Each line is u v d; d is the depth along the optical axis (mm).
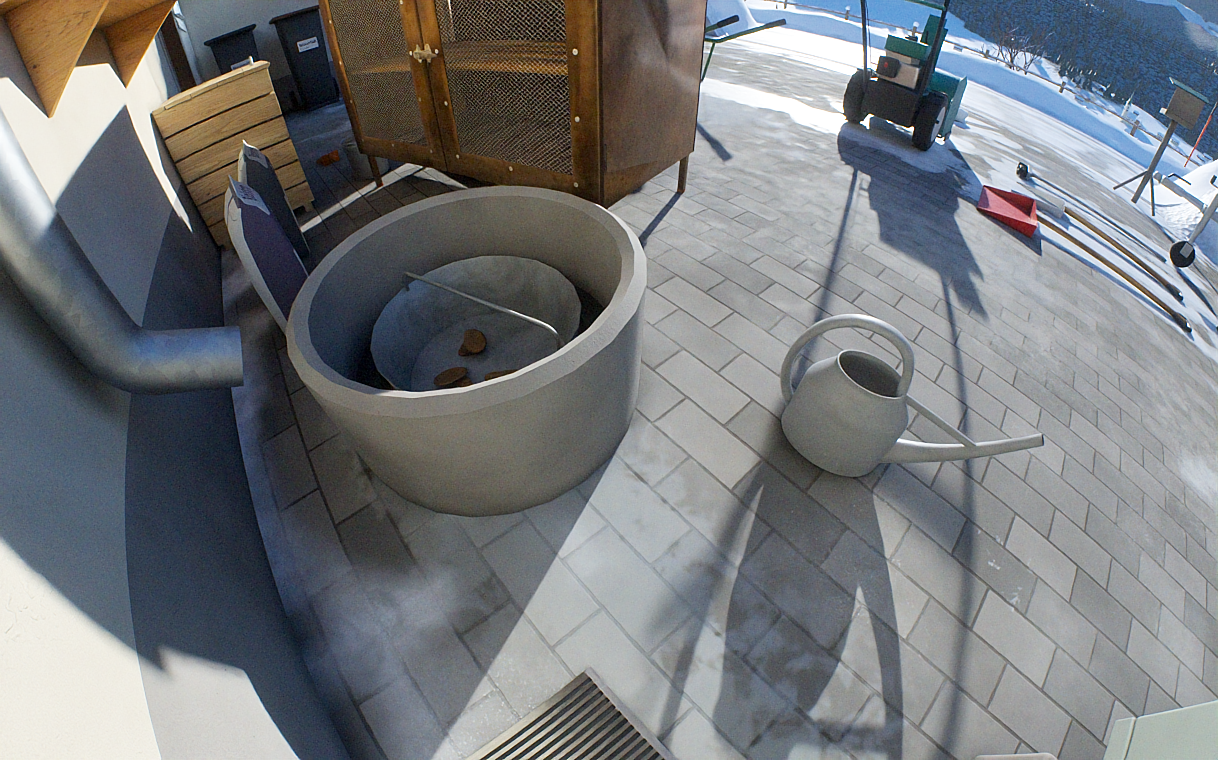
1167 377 842
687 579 630
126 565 285
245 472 748
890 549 631
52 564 188
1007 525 625
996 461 725
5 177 180
